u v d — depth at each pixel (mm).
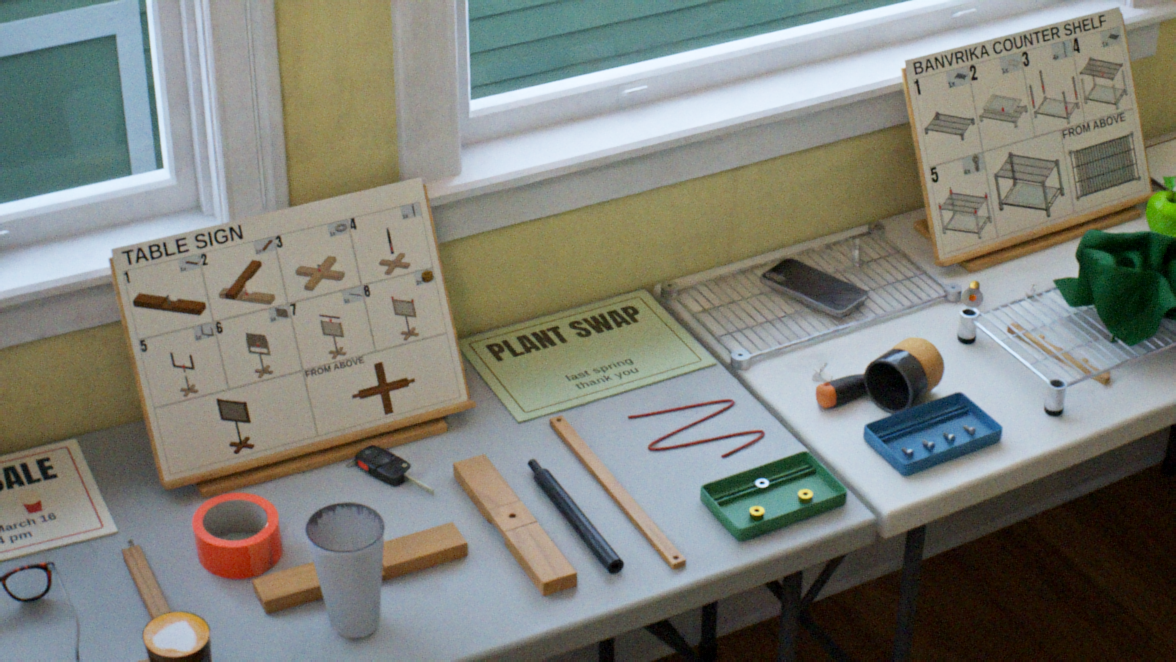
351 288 2486
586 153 2675
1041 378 2579
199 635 1999
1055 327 2758
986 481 2446
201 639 1994
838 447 2501
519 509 2341
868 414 2568
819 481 2431
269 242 2442
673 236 2854
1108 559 3383
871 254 2941
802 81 2884
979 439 2485
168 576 2227
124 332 2358
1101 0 3164
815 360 2684
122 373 2484
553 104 2739
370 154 2551
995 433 2496
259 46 2393
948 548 3417
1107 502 3536
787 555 2313
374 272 2501
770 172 2900
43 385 2432
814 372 2644
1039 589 3313
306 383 2452
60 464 2407
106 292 2413
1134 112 3063
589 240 2781
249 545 2215
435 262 2539
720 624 3208
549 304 2789
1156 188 3127
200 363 2392
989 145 2934
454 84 2559
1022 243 2948
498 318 2753
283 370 2439
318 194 2534
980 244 2918
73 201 2434
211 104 2410
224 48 2378
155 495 2368
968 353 2700
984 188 2926
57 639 2107
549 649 2178
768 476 2439
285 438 2434
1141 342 2721
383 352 2500
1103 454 3554
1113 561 3378
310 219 2468
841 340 2729
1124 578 3333
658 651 3153
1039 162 2974
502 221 2676
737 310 2797
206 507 2275
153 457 2440
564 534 2333
